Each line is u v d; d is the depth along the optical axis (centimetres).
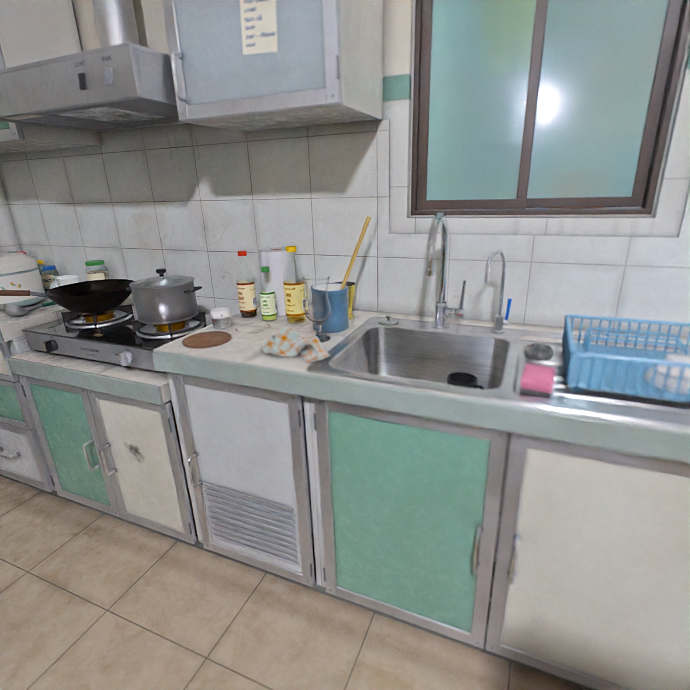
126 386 136.3
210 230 175.8
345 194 148.7
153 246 190.7
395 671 118.5
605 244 123.5
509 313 140.3
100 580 149.3
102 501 170.9
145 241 191.6
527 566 103.4
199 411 131.0
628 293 125.3
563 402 89.3
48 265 215.2
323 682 116.4
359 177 144.8
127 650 126.1
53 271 223.1
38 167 202.5
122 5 139.6
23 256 178.6
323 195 151.9
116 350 143.4
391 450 107.9
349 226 151.9
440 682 115.6
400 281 151.2
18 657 125.2
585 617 101.8
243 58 113.6
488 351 130.0
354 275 157.4
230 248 174.9
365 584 127.5
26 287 177.4
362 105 120.0
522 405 89.2
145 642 128.2
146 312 145.2
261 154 156.0
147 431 144.4
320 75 107.3
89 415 153.6
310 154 148.8
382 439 107.8
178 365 123.8
